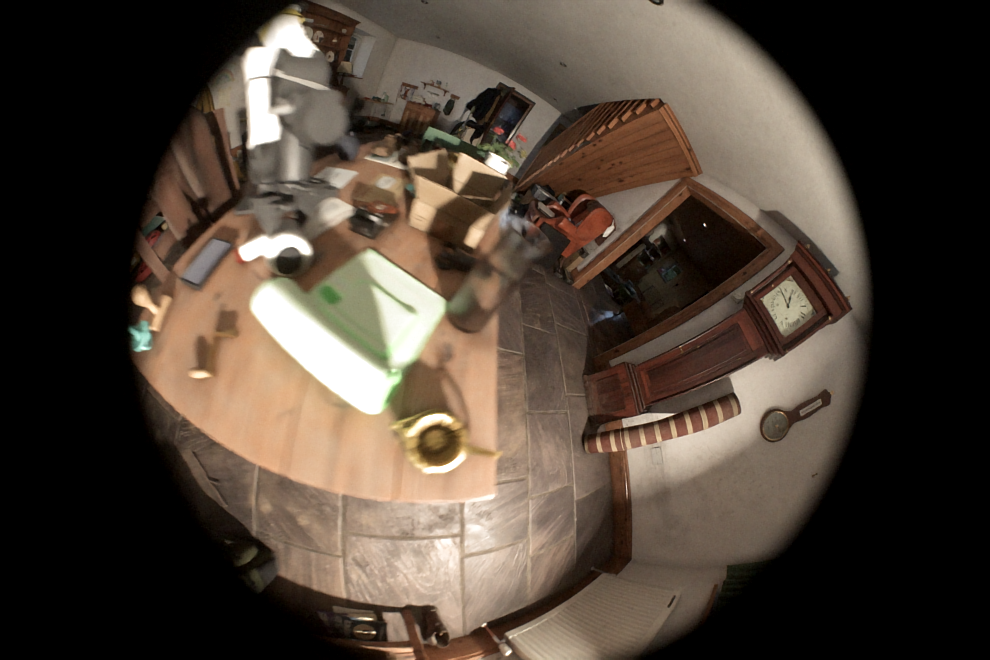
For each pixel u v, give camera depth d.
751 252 0.911
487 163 0.521
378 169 0.453
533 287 1.931
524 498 0.777
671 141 0.888
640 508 0.773
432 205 0.350
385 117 2.543
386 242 0.332
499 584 0.374
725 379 0.695
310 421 0.134
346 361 0.151
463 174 0.488
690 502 0.506
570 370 1.563
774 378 0.372
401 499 0.143
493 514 0.656
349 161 0.398
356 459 0.144
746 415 0.475
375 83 1.713
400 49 1.243
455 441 0.212
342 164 0.374
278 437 0.098
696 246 2.729
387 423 0.189
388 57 1.321
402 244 0.353
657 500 0.711
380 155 0.478
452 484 0.184
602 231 2.043
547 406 1.230
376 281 0.278
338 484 0.114
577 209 2.334
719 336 0.718
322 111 0.078
